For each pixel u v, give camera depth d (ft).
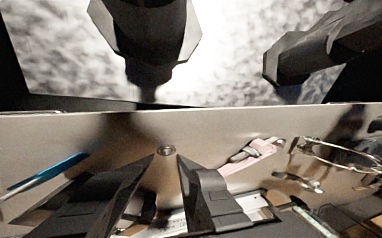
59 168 0.304
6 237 0.472
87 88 0.579
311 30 0.683
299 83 0.829
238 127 0.506
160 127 0.421
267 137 0.576
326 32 0.493
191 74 0.662
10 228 0.461
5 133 0.322
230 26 0.604
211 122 0.463
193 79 0.677
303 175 0.841
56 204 0.301
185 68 0.642
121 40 0.509
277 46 0.678
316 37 0.524
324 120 0.622
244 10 0.588
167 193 0.586
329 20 0.628
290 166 0.746
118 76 0.587
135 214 0.425
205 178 0.178
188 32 0.552
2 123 0.311
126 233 0.403
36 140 0.348
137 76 0.606
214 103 0.775
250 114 0.490
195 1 0.530
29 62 0.493
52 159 0.382
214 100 0.765
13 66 2.206
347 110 0.630
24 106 2.502
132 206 0.437
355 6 0.541
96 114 0.354
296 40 0.656
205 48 0.622
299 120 0.576
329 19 0.637
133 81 0.611
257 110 0.489
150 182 0.527
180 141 0.468
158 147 0.456
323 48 0.512
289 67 0.684
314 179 0.913
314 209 1.184
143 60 0.559
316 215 1.155
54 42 0.484
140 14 0.343
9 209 0.425
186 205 0.196
